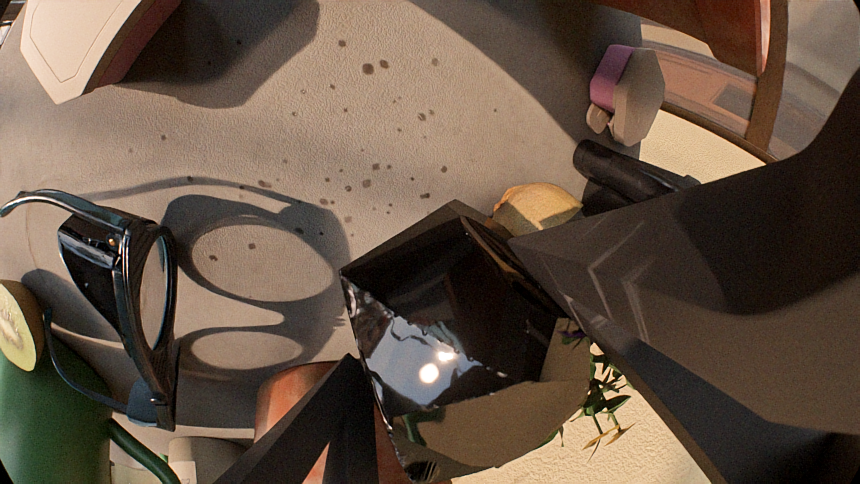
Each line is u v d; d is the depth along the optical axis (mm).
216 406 153
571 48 122
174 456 133
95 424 54
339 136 103
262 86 78
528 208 131
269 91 80
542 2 99
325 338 163
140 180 67
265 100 81
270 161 95
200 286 105
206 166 82
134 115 54
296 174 103
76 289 59
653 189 122
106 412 73
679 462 120
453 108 117
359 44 85
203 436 168
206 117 73
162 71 53
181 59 55
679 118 376
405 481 111
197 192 85
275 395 144
